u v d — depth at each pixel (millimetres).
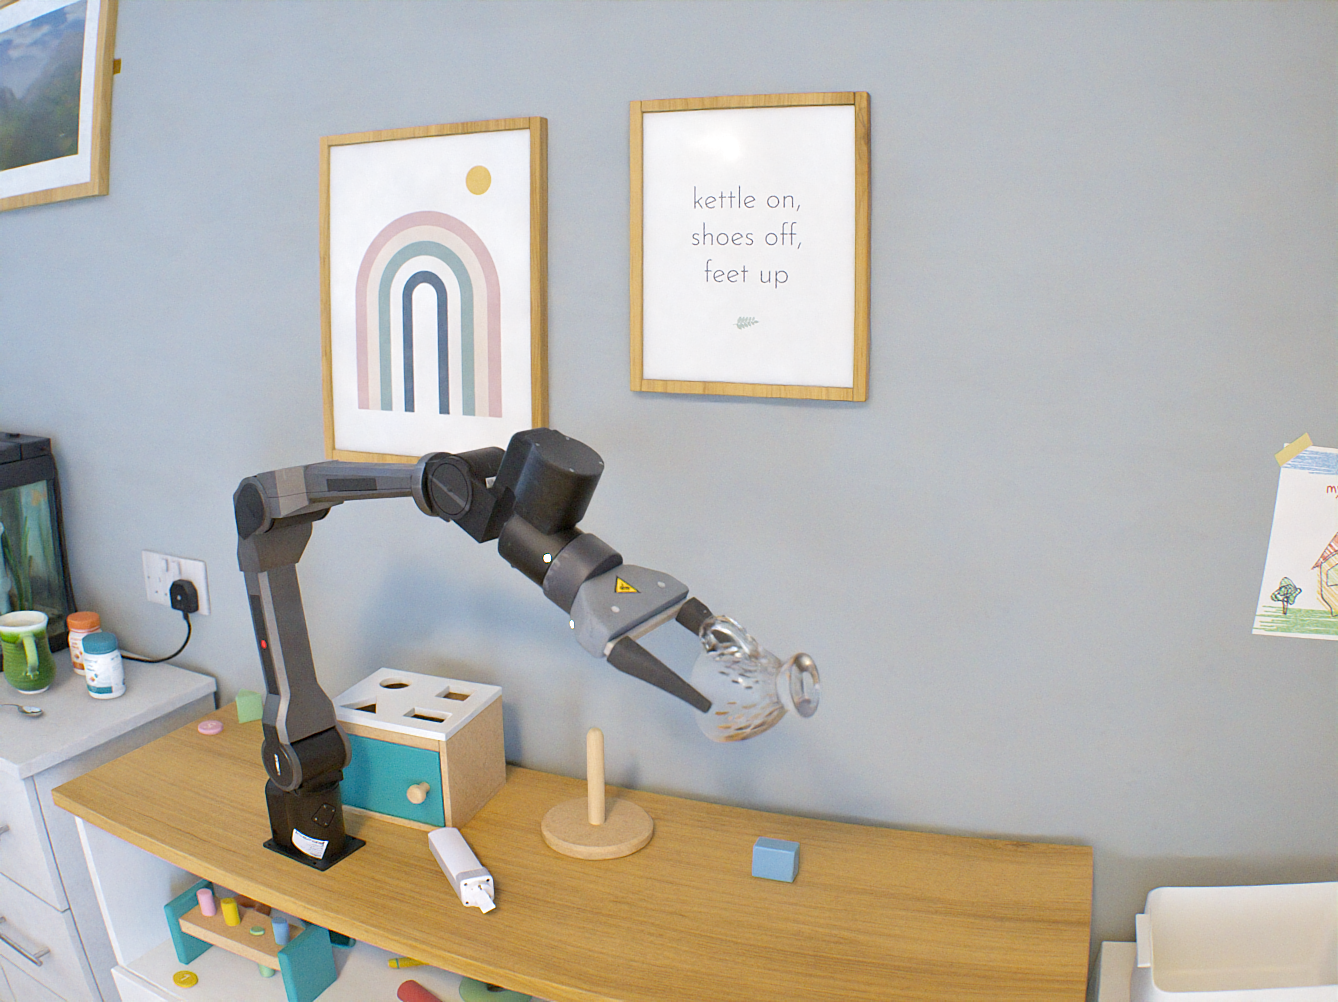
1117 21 986
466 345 1297
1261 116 941
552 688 1331
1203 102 964
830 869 1076
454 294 1295
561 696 1327
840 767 1200
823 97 1094
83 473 1633
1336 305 934
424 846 1123
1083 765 1090
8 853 1234
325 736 1083
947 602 1132
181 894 1263
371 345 1350
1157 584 1041
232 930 1226
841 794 1203
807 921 977
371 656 1435
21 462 1510
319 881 1029
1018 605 1102
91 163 1514
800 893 1031
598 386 1255
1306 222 936
